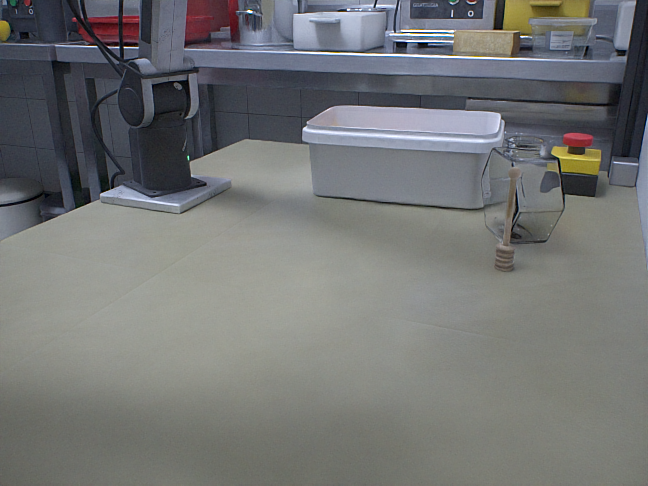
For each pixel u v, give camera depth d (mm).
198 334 540
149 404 449
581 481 375
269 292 614
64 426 427
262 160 1095
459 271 657
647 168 812
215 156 1124
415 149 815
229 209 850
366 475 381
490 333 538
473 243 729
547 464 389
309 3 1929
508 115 1251
